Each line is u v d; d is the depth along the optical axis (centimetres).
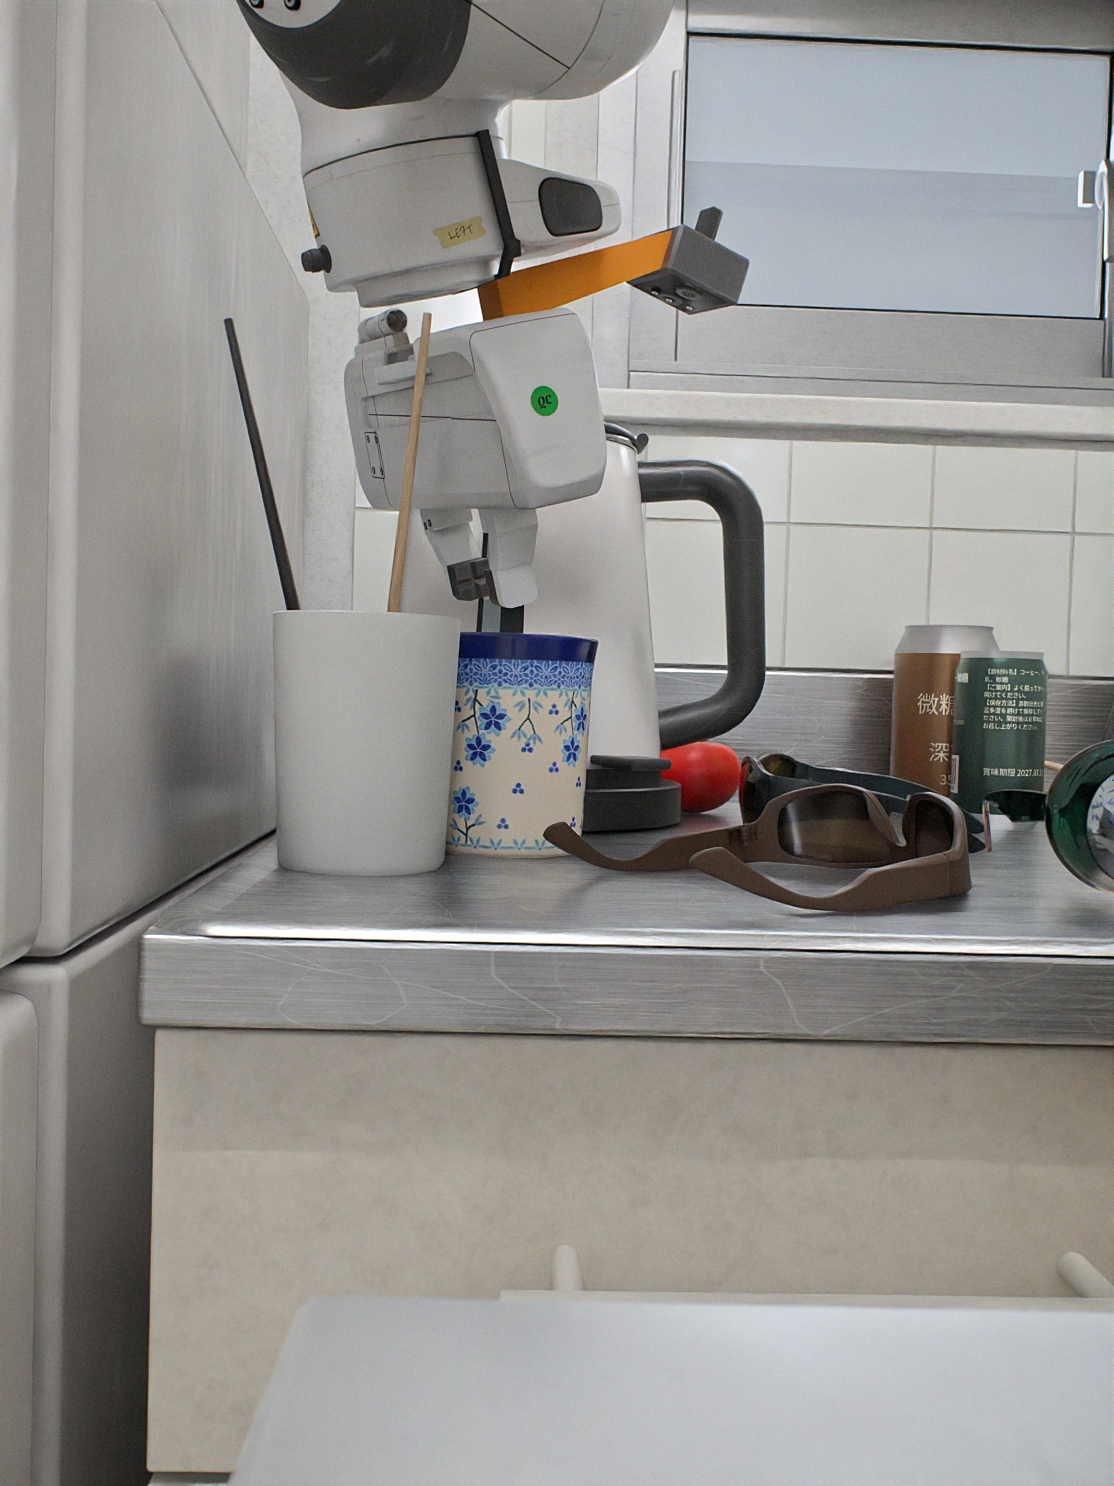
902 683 91.0
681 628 98.8
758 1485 10.1
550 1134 44.3
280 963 42.2
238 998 42.2
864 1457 10.6
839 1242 44.7
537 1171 44.3
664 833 74.9
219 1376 44.2
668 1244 44.5
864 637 99.3
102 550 48.6
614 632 75.8
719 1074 44.4
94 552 47.7
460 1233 44.3
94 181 46.5
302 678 54.3
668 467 80.2
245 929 42.2
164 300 56.1
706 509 98.6
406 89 46.3
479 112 56.4
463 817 61.9
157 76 54.1
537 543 74.3
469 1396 11.3
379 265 56.5
